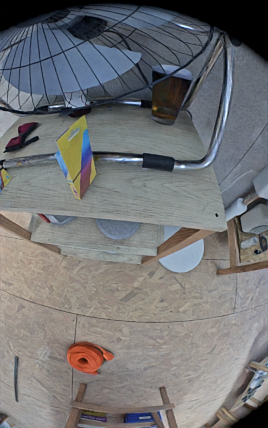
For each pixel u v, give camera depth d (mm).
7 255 992
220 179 622
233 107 237
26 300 879
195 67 160
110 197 206
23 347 743
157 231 531
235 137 353
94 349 744
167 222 198
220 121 136
